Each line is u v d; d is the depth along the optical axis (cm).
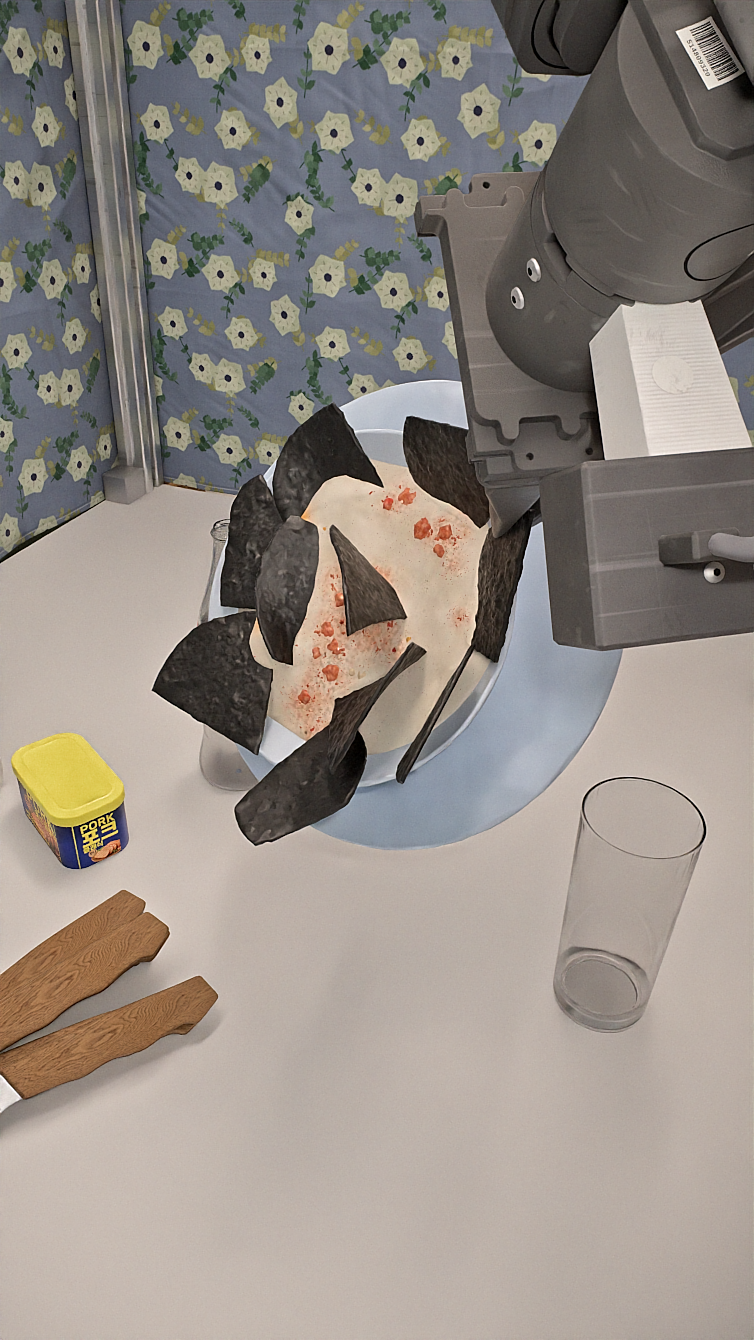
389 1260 43.0
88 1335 40.0
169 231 105.5
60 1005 49.8
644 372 23.2
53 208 98.1
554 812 69.8
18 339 98.2
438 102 88.7
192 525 111.8
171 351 113.2
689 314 23.9
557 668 42.9
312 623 45.1
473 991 55.9
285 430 112.9
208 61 94.9
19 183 93.0
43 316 100.4
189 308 109.3
